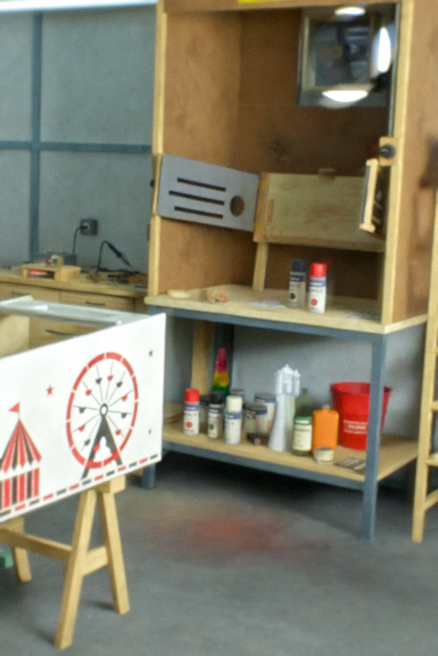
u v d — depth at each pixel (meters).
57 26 5.479
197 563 3.744
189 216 4.448
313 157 4.740
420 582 3.654
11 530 3.343
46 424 2.781
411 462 4.698
